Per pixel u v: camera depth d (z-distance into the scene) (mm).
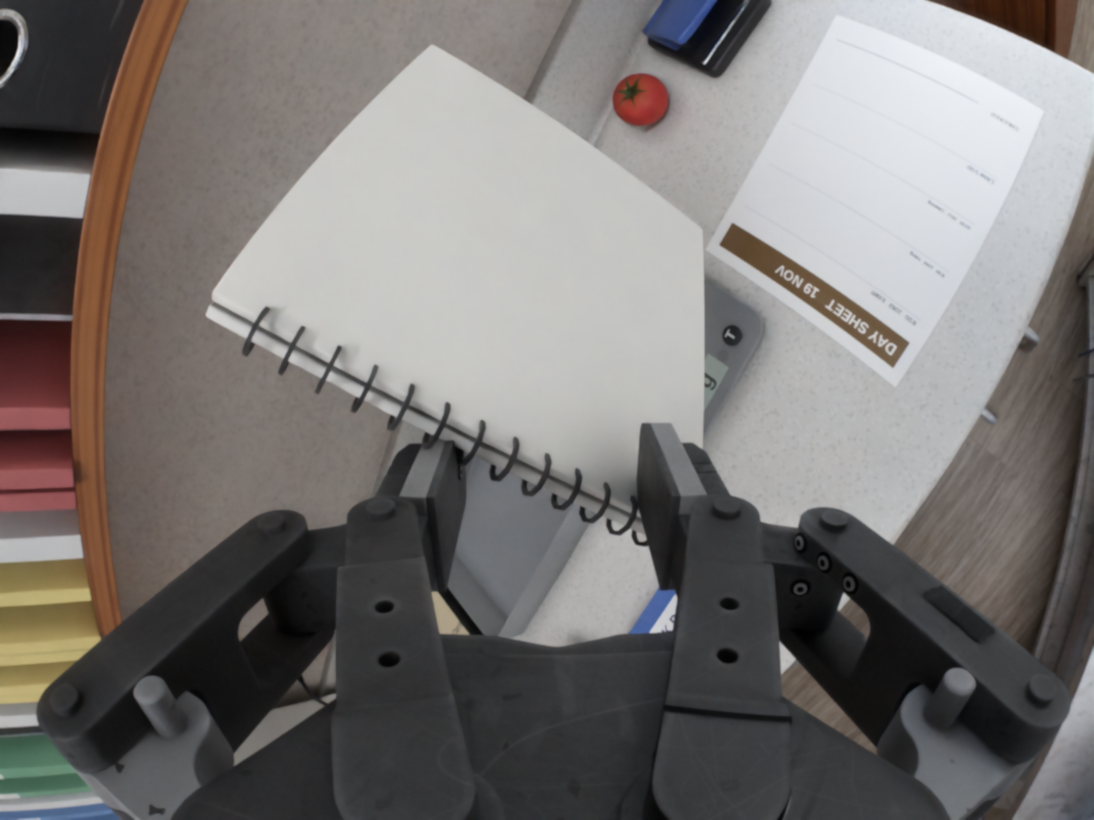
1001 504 955
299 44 358
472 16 434
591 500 135
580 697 58
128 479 463
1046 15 428
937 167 351
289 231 111
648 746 51
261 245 106
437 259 132
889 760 56
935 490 1069
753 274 473
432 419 120
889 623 67
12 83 105
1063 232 283
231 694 67
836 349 425
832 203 418
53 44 109
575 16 479
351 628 59
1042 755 465
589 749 51
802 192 436
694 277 200
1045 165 285
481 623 659
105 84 136
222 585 71
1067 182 273
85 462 204
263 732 735
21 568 210
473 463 725
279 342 105
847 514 90
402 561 72
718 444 500
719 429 500
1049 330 872
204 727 54
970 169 331
